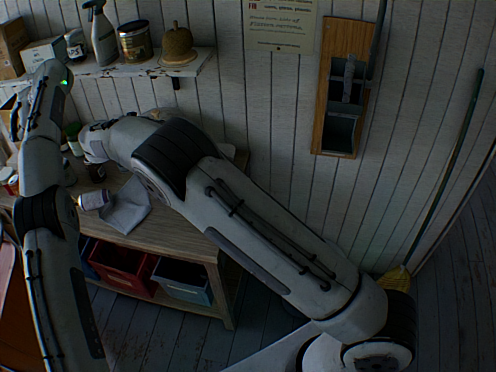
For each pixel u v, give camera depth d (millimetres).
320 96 1015
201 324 1607
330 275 377
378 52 873
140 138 417
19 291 997
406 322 388
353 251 1648
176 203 390
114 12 919
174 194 381
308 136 1171
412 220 1384
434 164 1127
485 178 2302
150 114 1101
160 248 970
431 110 966
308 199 1419
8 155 1642
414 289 1680
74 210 446
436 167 1135
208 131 1247
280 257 375
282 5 830
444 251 1845
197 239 986
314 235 412
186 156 383
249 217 379
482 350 1311
